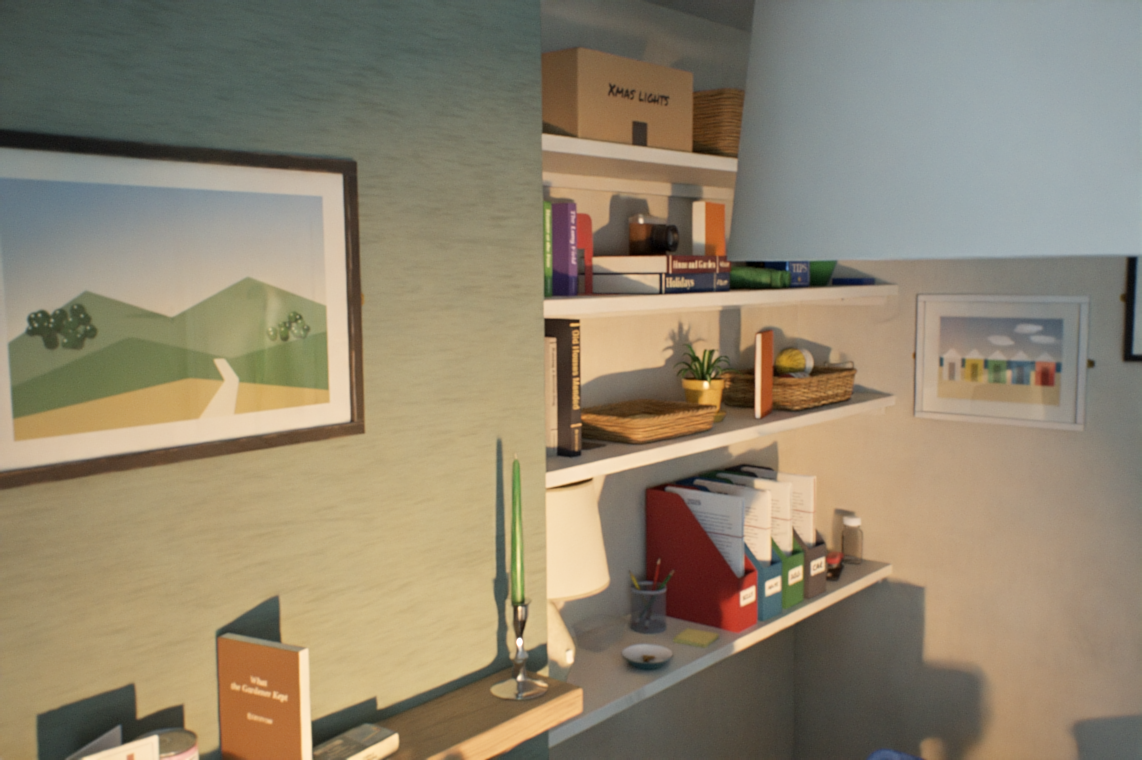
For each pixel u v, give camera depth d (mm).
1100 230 500
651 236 2335
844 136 567
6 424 1165
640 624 2495
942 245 529
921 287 2942
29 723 1210
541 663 1861
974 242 521
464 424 1686
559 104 1975
